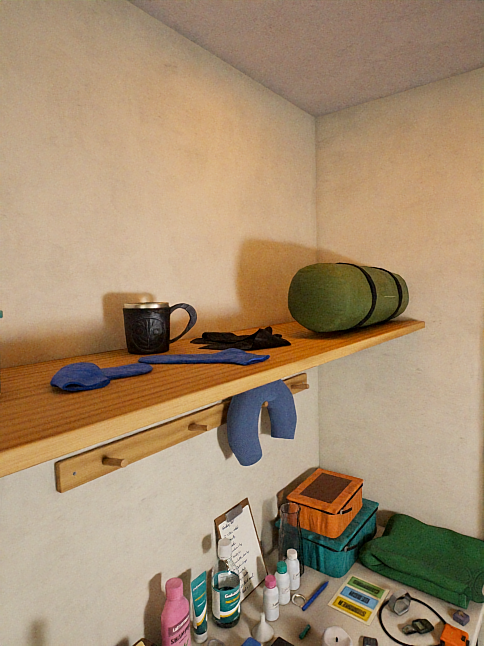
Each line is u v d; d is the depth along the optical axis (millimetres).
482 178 1254
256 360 720
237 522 1243
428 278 1371
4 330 730
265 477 1385
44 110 774
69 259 821
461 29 1042
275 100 1365
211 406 1153
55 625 820
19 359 752
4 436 385
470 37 1078
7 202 728
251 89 1263
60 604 827
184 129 1052
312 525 1328
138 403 484
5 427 411
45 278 784
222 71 1158
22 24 739
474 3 945
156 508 1016
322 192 1582
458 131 1284
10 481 746
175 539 1069
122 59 903
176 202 1038
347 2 931
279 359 742
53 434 387
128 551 954
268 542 1410
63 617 833
